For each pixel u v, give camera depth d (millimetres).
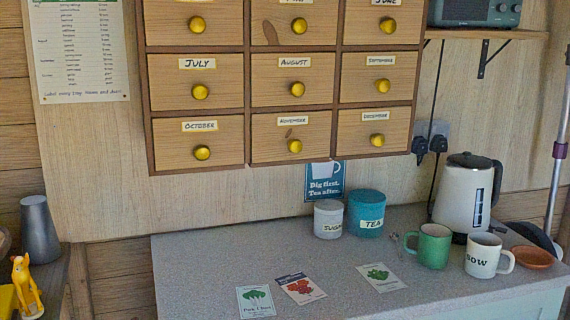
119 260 1398
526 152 1637
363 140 1129
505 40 1463
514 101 1550
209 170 1039
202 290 1089
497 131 1568
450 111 1486
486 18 1264
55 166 1178
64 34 1088
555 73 1565
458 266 1218
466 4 1238
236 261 1207
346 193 1467
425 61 1401
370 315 1026
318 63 1032
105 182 1229
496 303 1170
